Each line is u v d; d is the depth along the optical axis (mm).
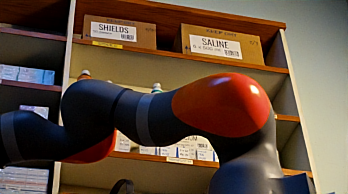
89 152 1585
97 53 2250
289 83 2366
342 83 2773
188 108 1372
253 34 2558
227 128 1339
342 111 2654
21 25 2458
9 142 1546
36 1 2367
